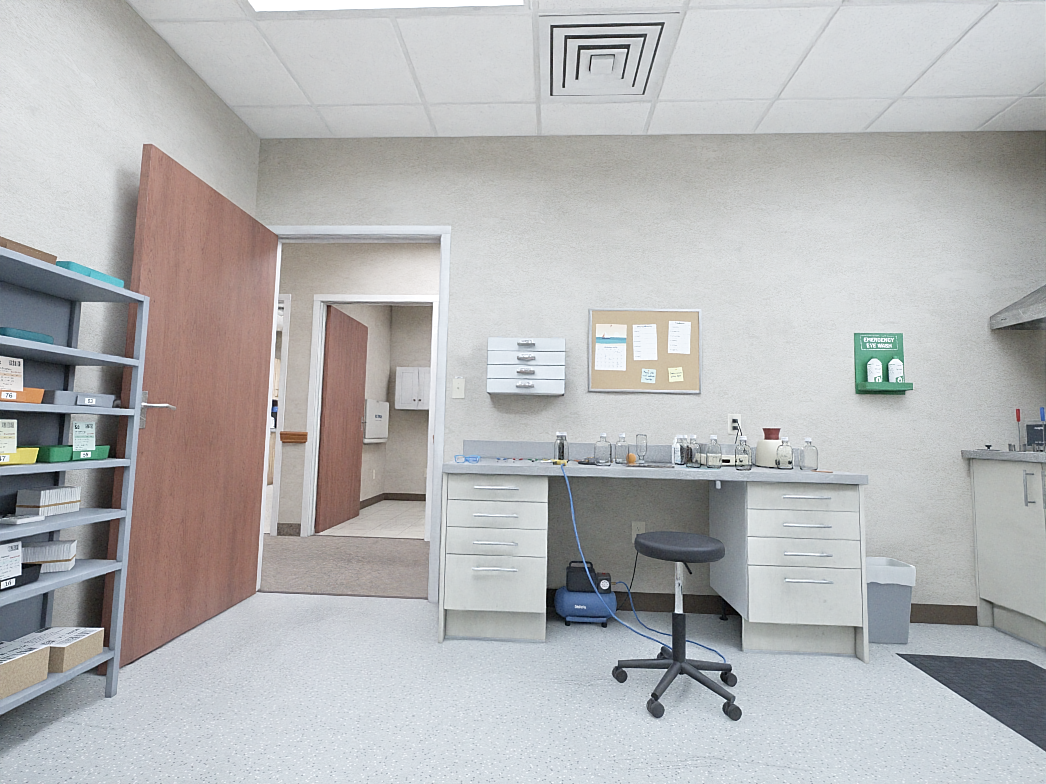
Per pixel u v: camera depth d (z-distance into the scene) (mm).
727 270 3012
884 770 1538
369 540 4544
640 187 3083
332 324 4978
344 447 5327
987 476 2729
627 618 2761
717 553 1900
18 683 1555
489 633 2435
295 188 3206
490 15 2239
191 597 2457
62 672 1679
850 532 2320
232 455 2757
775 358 2955
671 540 1987
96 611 2123
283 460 4718
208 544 2574
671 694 1961
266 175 3224
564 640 2449
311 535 4689
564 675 2095
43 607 1884
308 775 1457
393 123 3040
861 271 2969
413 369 7064
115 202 2180
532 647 2360
